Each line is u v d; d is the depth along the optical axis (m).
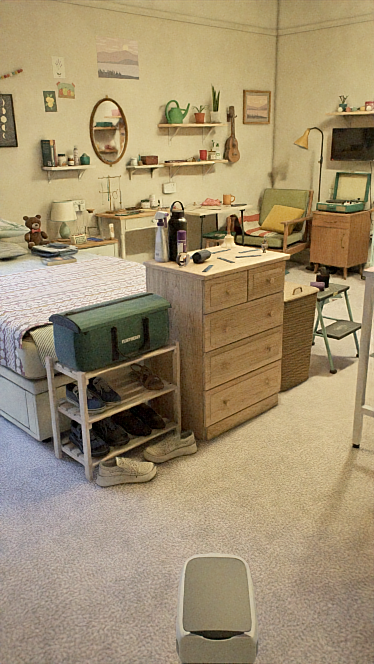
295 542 2.063
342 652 1.637
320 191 6.021
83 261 3.809
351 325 3.599
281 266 2.828
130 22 4.744
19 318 2.637
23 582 1.902
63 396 2.693
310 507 2.251
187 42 5.192
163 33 4.992
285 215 5.848
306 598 1.820
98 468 2.530
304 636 1.687
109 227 4.592
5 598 1.840
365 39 5.318
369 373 3.473
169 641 1.676
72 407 2.504
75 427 2.639
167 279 2.647
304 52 5.789
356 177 5.646
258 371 2.894
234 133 5.748
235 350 2.721
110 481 2.394
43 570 1.951
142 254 5.380
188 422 2.787
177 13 5.038
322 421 2.909
